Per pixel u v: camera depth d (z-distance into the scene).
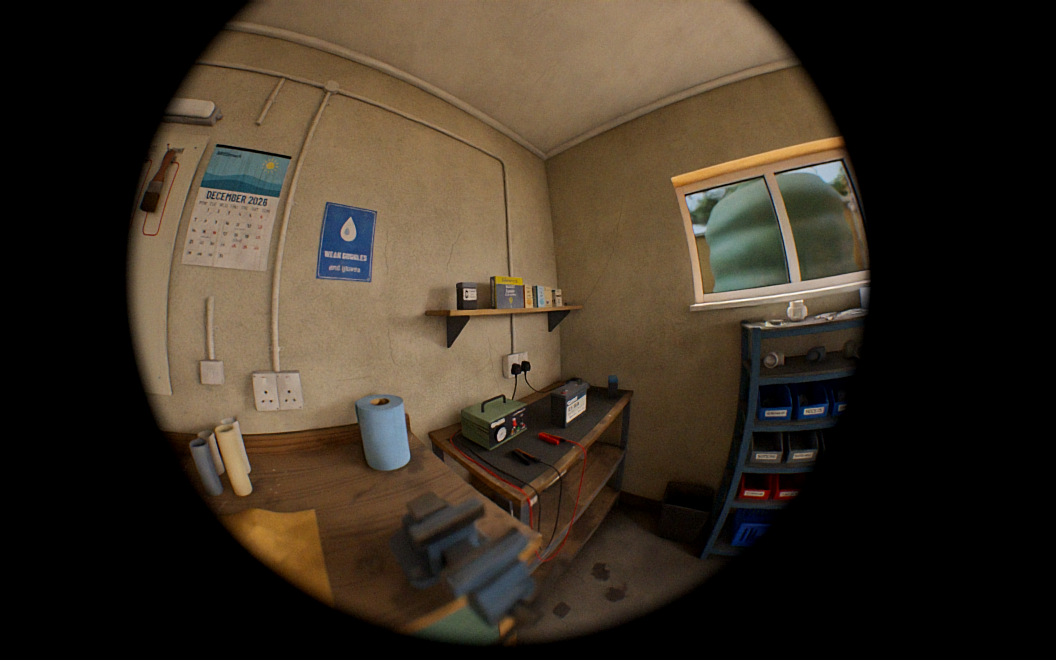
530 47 0.797
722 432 0.696
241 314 0.442
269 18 0.342
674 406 0.919
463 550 0.208
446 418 0.875
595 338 1.333
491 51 0.822
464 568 0.144
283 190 0.559
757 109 0.597
